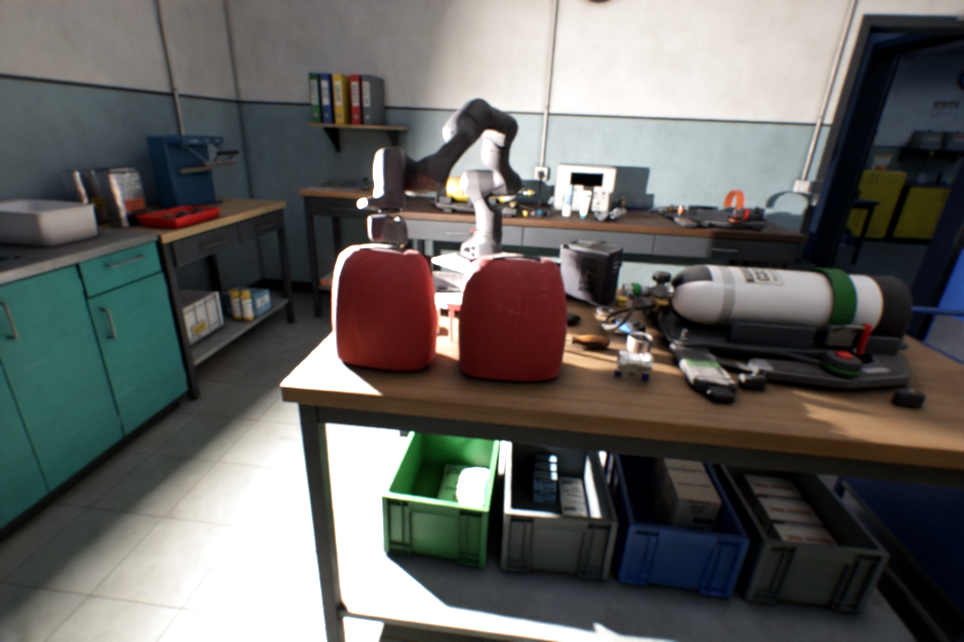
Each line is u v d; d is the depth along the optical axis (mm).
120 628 1291
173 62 2790
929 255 3427
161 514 1667
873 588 1171
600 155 3284
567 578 1275
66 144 2184
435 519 1262
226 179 3360
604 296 1384
